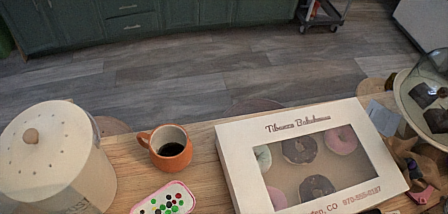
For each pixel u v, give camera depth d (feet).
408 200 1.815
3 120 5.539
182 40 7.332
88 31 6.384
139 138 1.848
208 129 2.138
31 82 6.274
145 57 6.889
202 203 1.789
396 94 1.981
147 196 1.796
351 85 6.641
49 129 1.292
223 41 7.371
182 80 6.458
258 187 1.622
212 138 2.092
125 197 1.780
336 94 6.427
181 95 6.187
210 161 1.977
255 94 6.299
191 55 6.986
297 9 7.476
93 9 5.901
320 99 6.304
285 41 7.516
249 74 6.668
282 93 6.356
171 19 6.754
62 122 1.338
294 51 7.279
